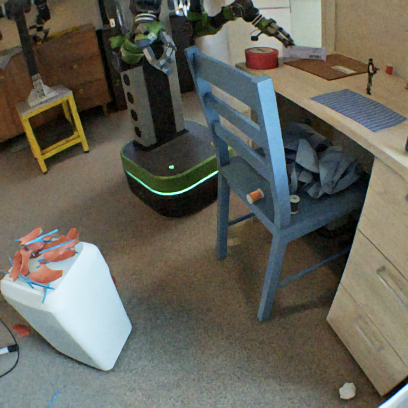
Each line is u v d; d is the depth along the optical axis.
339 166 0.897
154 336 1.146
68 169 2.086
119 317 1.046
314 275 1.267
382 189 0.650
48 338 0.983
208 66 0.772
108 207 1.732
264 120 0.630
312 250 1.365
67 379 1.021
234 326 1.146
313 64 0.997
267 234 1.467
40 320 0.822
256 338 1.098
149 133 1.570
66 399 0.959
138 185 1.609
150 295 1.288
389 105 0.742
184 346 1.106
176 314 1.211
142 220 1.626
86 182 1.939
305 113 1.273
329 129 1.378
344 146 1.388
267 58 0.952
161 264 1.404
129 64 1.070
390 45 0.899
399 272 0.663
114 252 1.483
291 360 1.013
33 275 0.794
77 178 1.987
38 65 2.094
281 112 1.227
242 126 0.780
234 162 1.111
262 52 0.964
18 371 1.038
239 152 0.895
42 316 0.791
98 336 0.924
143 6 0.755
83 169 2.057
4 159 2.381
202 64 0.800
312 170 0.913
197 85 0.896
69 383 1.008
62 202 1.818
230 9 1.090
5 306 1.283
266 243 1.428
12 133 2.315
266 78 0.580
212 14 2.086
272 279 0.992
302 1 2.394
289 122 1.271
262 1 2.217
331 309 1.030
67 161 2.170
